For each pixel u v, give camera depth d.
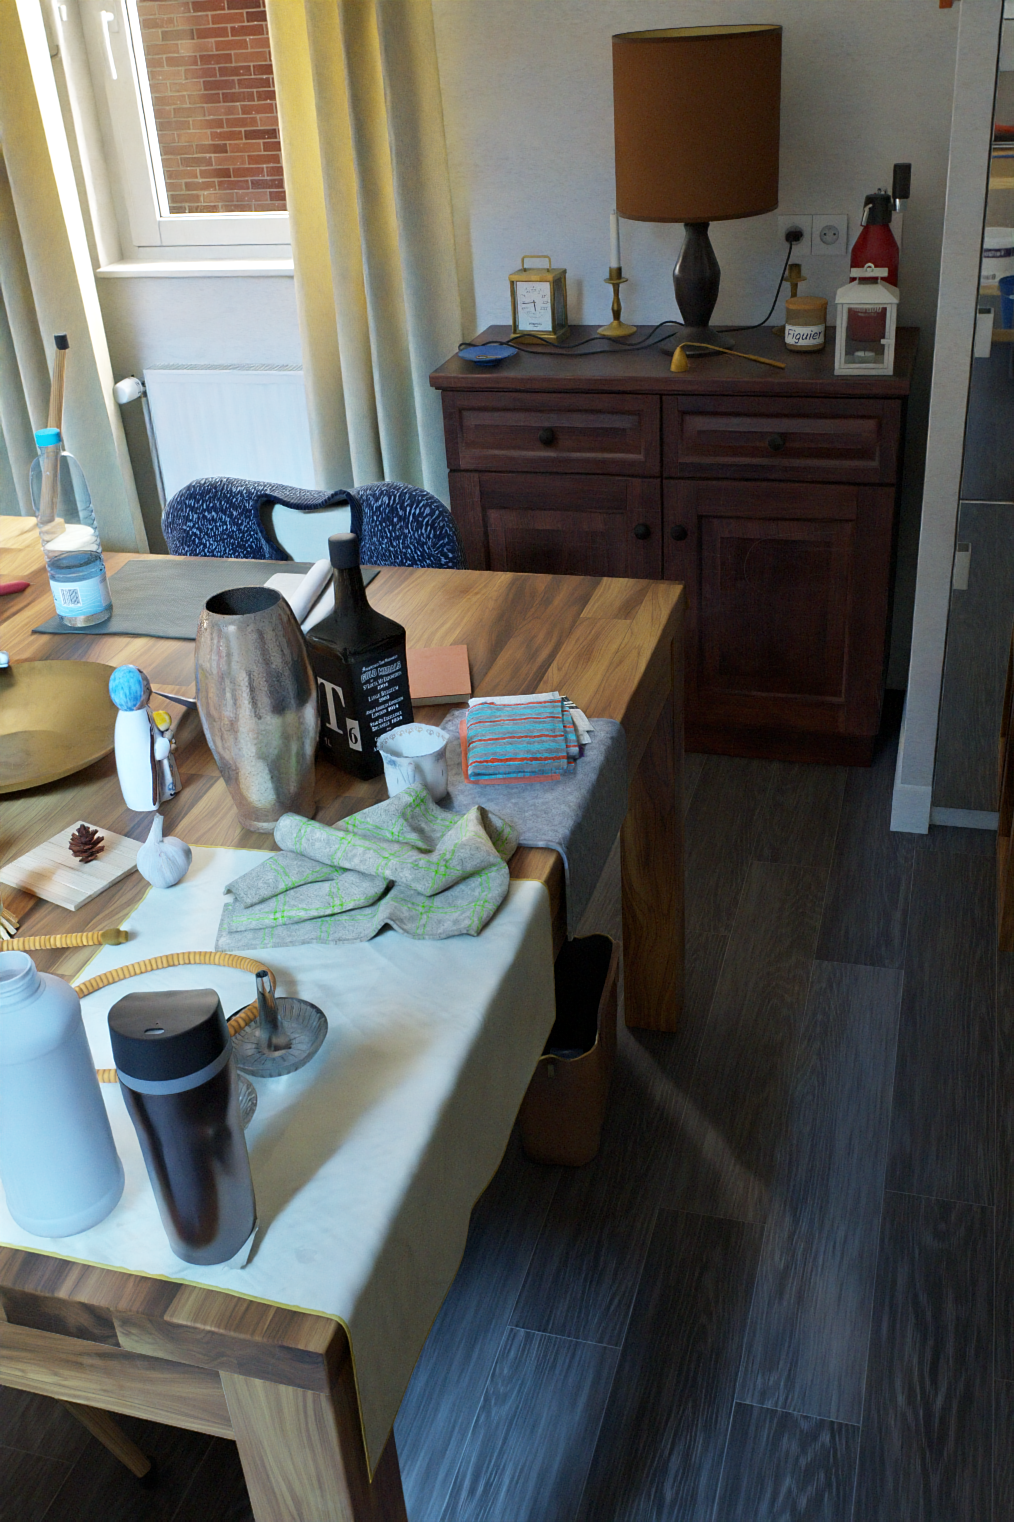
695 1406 1.785
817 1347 1.848
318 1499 1.065
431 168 3.001
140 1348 1.031
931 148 2.857
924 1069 2.285
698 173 2.643
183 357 3.535
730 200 2.671
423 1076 1.205
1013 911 2.487
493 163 3.108
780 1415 1.766
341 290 3.073
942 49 2.769
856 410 2.722
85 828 1.506
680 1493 1.685
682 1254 1.994
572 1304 1.932
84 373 3.444
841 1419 1.756
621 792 1.728
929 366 3.059
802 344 2.857
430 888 1.399
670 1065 2.331
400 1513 1.174
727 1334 1.875
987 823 2.867
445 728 1.738
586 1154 2.133
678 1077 2.305
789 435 2.782
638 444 2.882
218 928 1.405
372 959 1.352
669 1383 1.816
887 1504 1.656
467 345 3.050
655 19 2.884
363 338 3.168
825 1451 1.720
